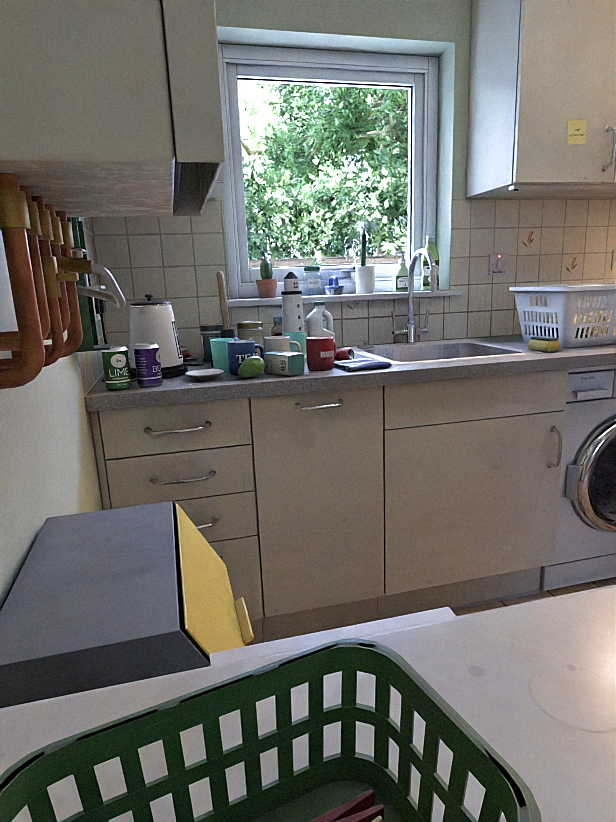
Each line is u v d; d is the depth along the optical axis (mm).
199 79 482
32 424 857
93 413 1386
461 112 2029
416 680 292
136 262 1867
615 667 419
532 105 1759
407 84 2093
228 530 1550
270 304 1980
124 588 633
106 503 1446
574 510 1913
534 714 378
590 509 1863
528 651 441
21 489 769
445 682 411
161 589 627
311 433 1546
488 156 1935
